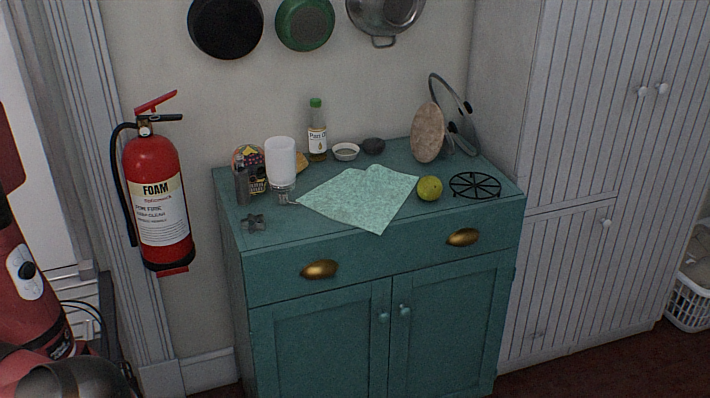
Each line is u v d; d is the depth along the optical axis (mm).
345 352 1805
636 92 1814
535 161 1816
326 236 1566
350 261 1621
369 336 1804
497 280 1863
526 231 1957
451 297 1843
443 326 1898
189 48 1644
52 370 732
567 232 2032
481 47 1877
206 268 2024
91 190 1751
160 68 1644
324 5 1650
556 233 2016
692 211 2204
